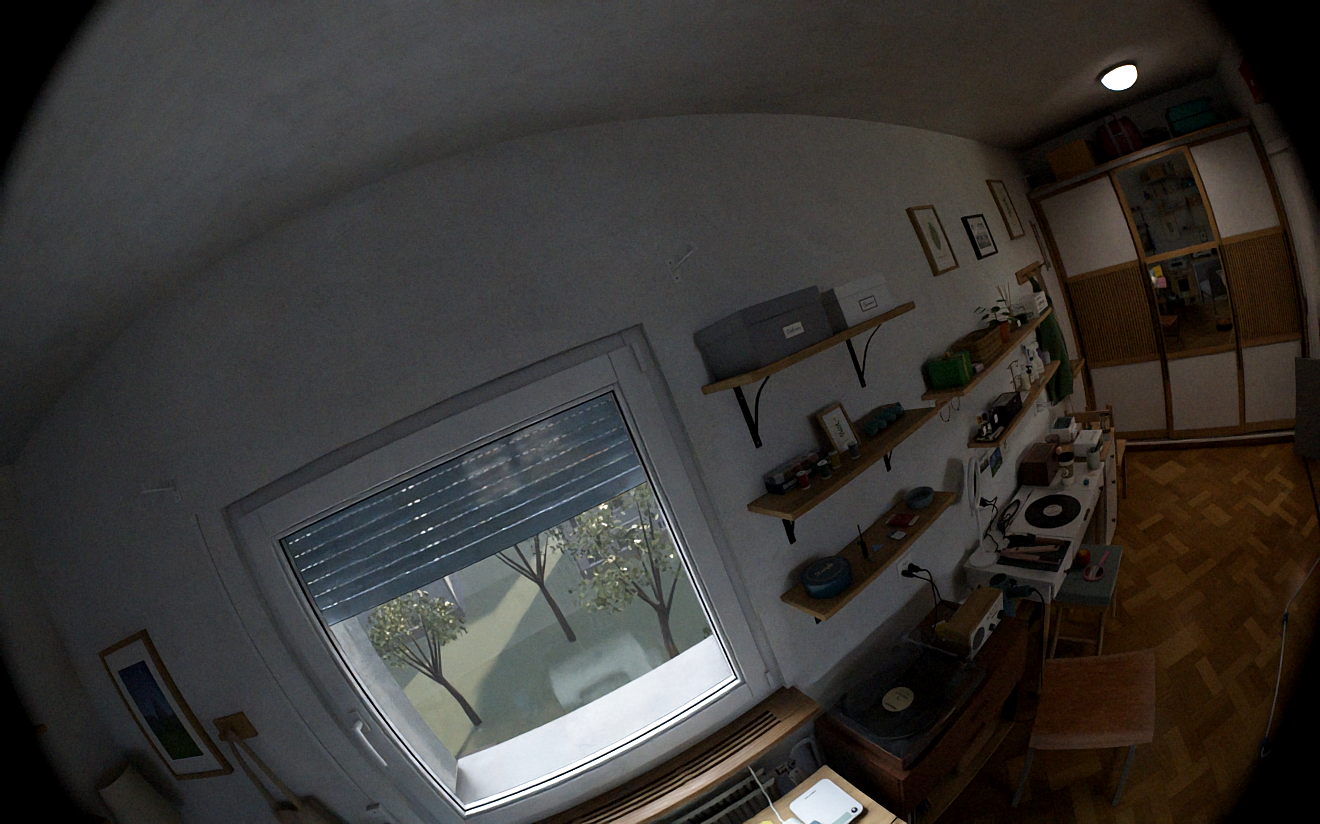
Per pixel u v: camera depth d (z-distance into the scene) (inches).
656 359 43.18
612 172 42.35
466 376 36.50
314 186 28.44
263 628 27.24
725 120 48.24
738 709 45.03
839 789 32.56
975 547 62.25
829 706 48.93
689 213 45.22
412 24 18.10
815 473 44.94
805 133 53.27
